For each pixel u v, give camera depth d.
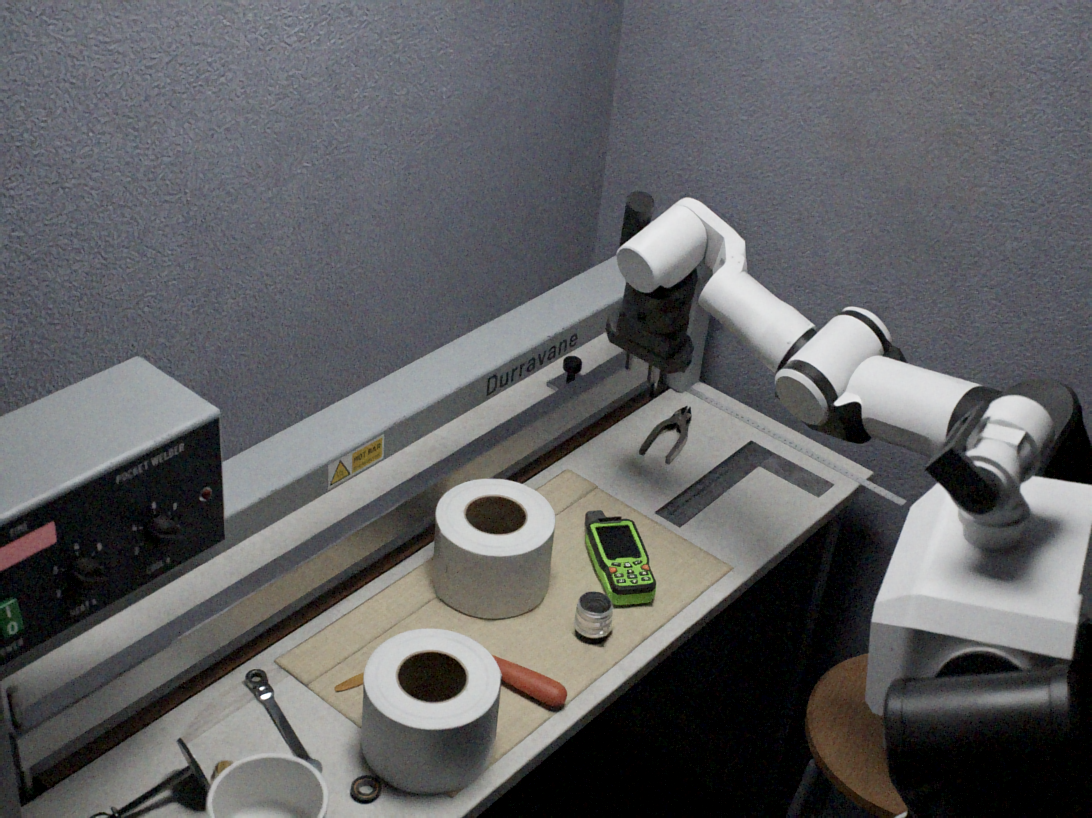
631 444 2.267
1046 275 2.014
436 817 1.665
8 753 1.539
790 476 2.236
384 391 1.858
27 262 1.636
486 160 2.193
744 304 1.776
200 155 1.763
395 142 2.021
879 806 2.050
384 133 1.996
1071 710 1.152
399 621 1.906
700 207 1.835
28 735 1.579
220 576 1.947
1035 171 1.966
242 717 1.756
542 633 1.916
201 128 1.746
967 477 1.286
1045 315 2.038
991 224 2.037
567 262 2.482
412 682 1.737
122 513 1.459
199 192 1.786
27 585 1.401
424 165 2.089
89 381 1.522
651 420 2.323
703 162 2.313
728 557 2.074
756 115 2.216
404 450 2.202
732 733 2.788
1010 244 2.030
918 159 2.070
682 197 2.367
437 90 2.042
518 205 2.304
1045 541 1.363
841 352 1.707
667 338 1.934
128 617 1.871
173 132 1.716
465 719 1.641
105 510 1.439
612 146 2.419
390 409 1.828
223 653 1.836
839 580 2.468
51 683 1.771
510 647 1.890
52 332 1.705
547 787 2.840
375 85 1.943
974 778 1.184
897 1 1.999
